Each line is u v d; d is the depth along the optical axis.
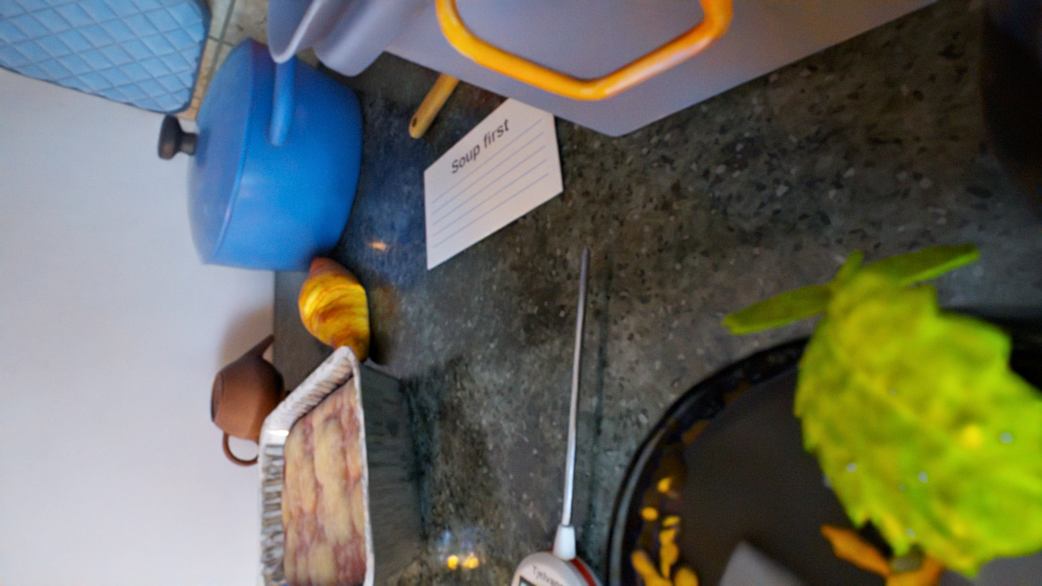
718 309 0.177
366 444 0.283
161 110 0.592
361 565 0.298
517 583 0.214
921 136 0.138
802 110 0.164
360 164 0.456
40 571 0.416
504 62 0.099
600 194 0.228
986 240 0.125
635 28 0.147
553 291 0.243
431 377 0.319
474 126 0.319
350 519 0.313
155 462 0.493
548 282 0.247
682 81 0.173
